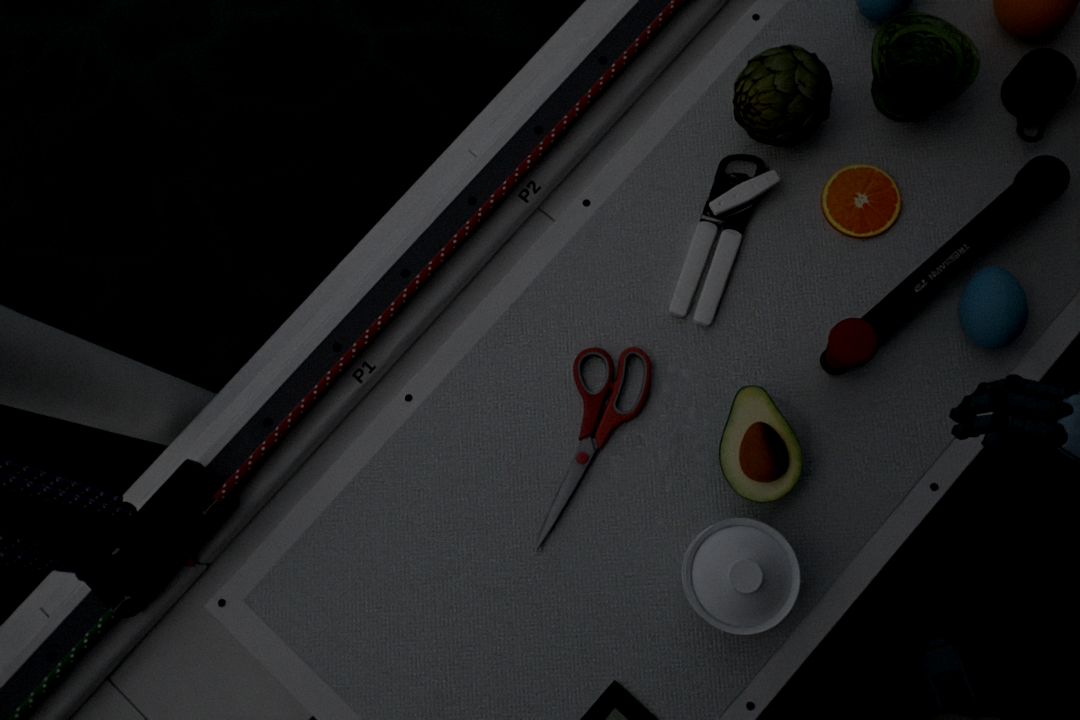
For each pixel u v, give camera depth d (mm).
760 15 1005
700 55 1049
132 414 1119
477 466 942
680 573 910
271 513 994
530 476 936
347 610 926
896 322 910
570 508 928
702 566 844
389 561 931
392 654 916
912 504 907
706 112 989
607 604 910
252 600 934
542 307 965
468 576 923
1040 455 683
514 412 948
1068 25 978
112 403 1071
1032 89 926
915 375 927
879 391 926
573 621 909
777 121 903
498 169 987
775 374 936
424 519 936
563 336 958
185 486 936
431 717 903
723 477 923
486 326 967
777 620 835
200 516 929
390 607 924
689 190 976
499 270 1022
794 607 897
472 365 960
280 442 976
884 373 929
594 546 920
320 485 951
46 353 937
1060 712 1647
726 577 832
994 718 1392
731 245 951
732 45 1002
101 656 950
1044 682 1622
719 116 988
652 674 895
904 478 910
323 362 964
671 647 898
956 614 1687
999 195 911
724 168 966
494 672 906
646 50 1022
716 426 932
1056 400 695
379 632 920
